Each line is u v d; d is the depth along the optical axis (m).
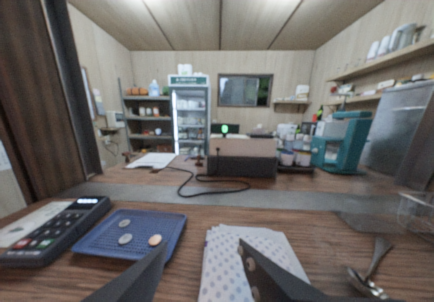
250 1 1.380
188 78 1.899
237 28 1.788
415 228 0.327
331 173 0.684
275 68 2.386
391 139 0.654
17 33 0.352
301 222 0.345
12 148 0.393
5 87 0.346
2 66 0.333
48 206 0.386
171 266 0.236
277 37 1.963
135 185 0.518
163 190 0.486
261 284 0.070
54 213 0.359
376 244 0.282
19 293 0.196
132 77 2.524
